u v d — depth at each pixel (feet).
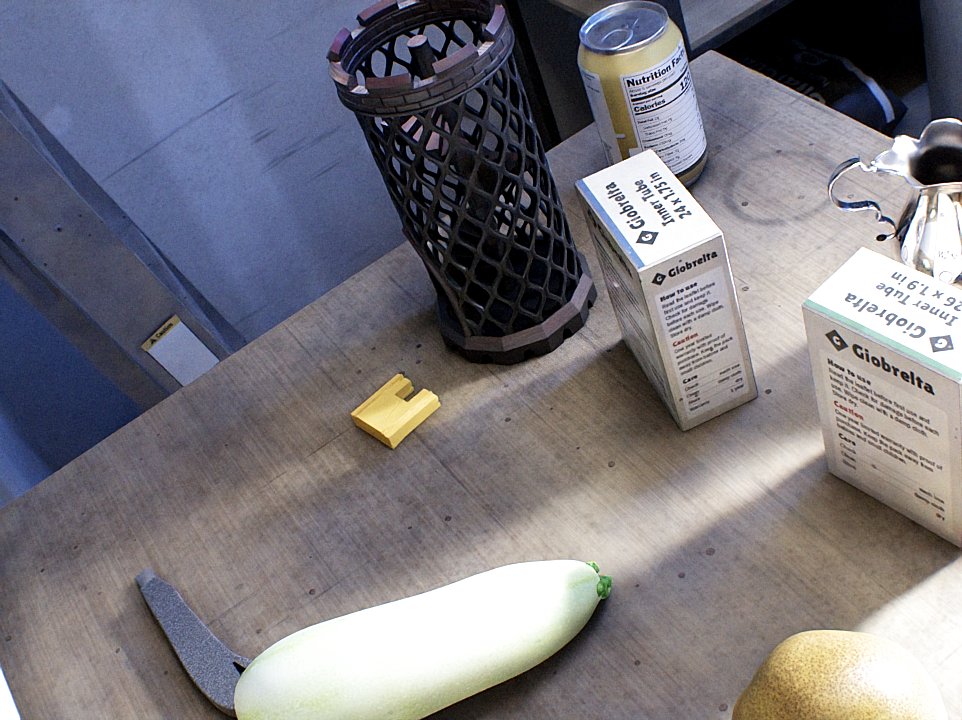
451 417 2.436
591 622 2.022
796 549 2.001
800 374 2.253
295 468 2.464
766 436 2.179
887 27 7.094
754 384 2.223
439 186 2.216
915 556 1.923
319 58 6.202
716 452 2.187
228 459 2.538
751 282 2.452
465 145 2.170
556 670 1.978
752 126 2.794
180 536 2.426
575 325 2.487
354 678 1.863
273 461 2.496
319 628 1.936
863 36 7.101
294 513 2.381
